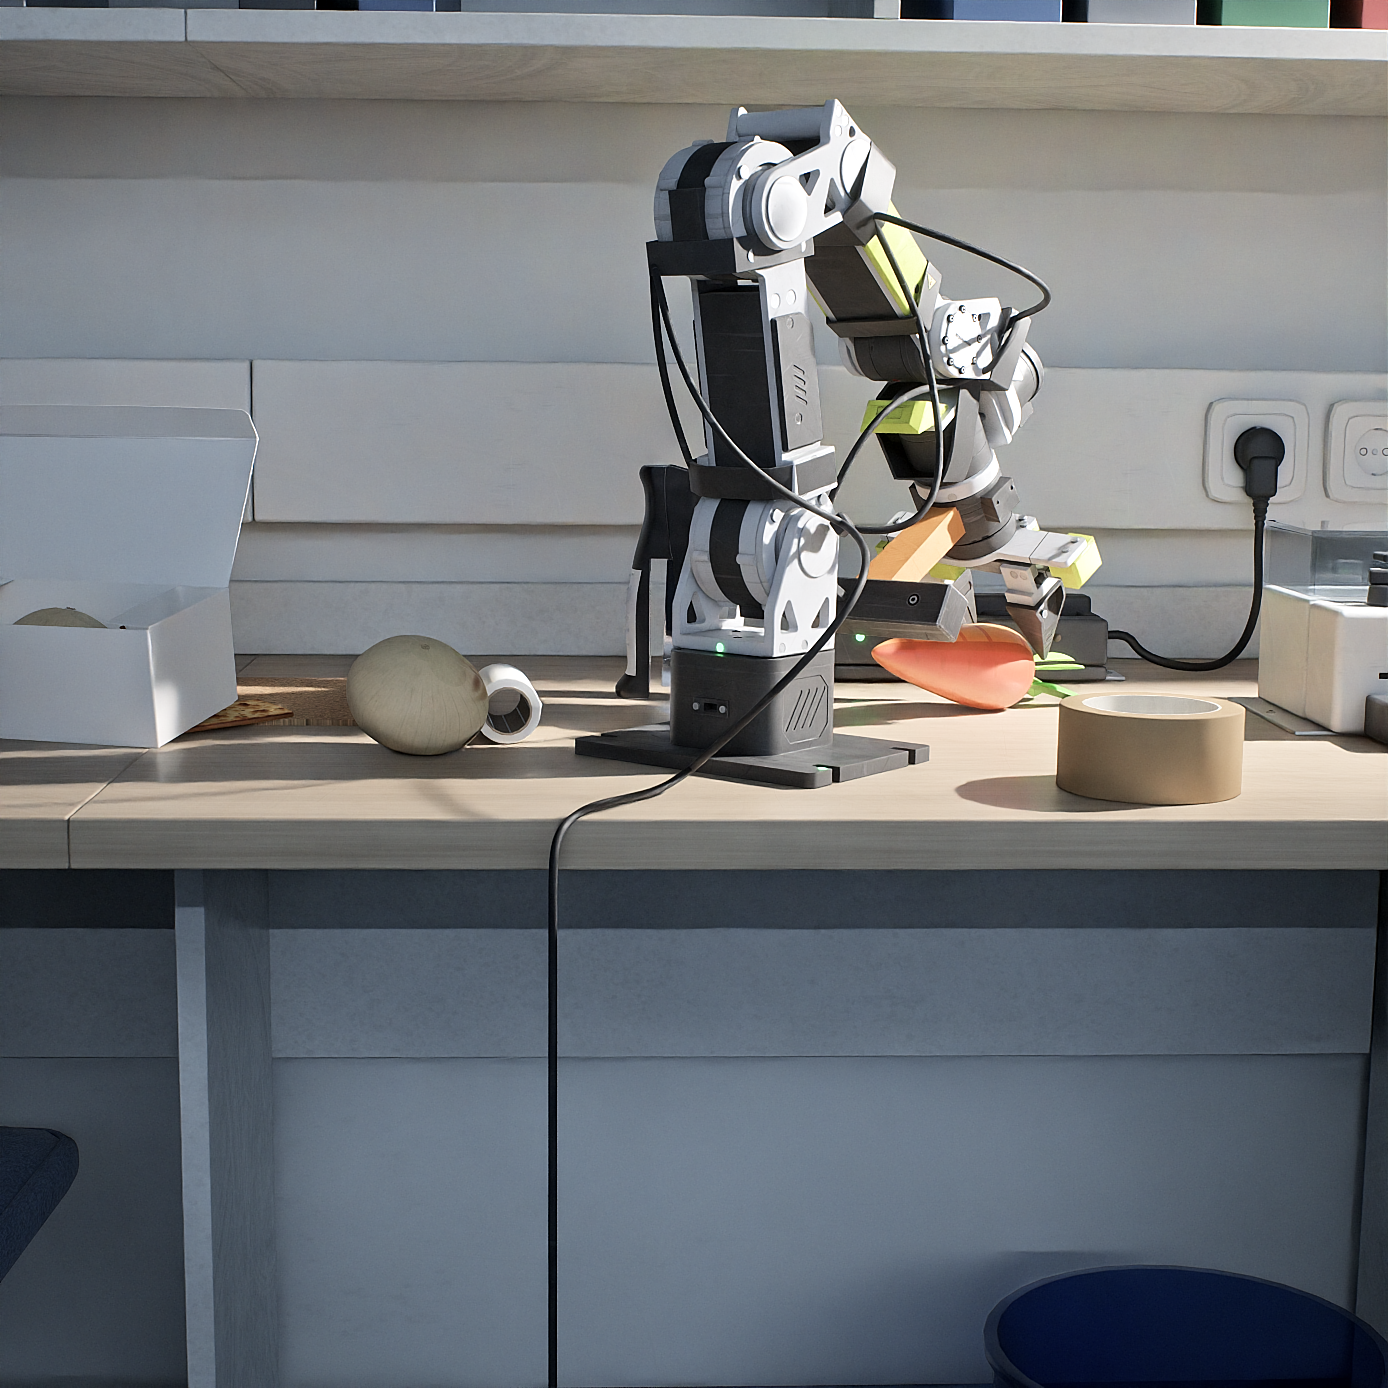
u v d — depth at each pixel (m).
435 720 1.329
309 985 1.833
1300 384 1.808
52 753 1.352
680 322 1.828
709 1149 1.929
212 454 1.487
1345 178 1.833
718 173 1.258
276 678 1.662
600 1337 1.950
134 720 1.373
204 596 1.430
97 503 1.498
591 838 1.173
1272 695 1.582
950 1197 1.944
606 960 1.840
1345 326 1.850
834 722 1.504
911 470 1.505
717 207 1.256
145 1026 1.832
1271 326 1.848
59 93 1.761
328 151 1.797
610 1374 1.955
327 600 1.827
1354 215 1.838
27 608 1.499
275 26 1.483
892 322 1.396
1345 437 1.804
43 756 1.341
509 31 1.490
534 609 1.835
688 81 1.664
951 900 1.845
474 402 1.783
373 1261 1.931
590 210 1.812
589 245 1.816
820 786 1.265
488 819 1.170
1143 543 1.869
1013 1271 1.956
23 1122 1.901
